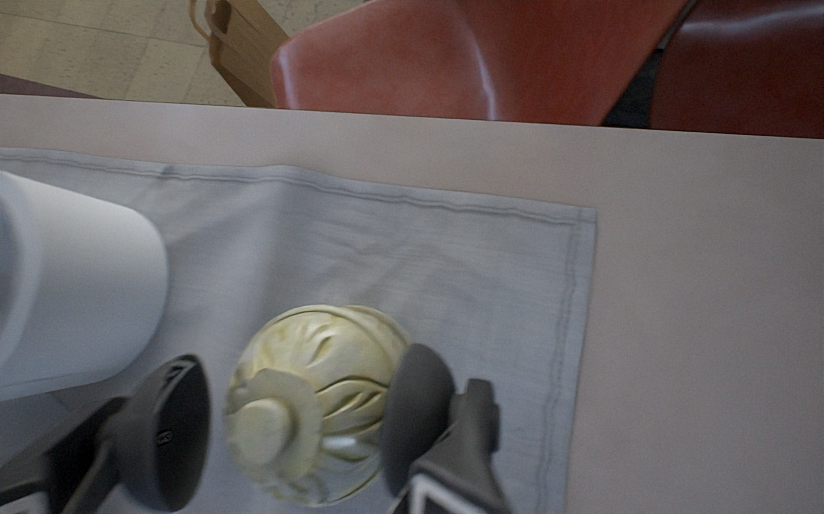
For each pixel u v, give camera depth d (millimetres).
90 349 132
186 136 172
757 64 389
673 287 116
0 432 134
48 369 122
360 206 144
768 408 105
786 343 107
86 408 75
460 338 127
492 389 79
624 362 115
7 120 203
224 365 136
